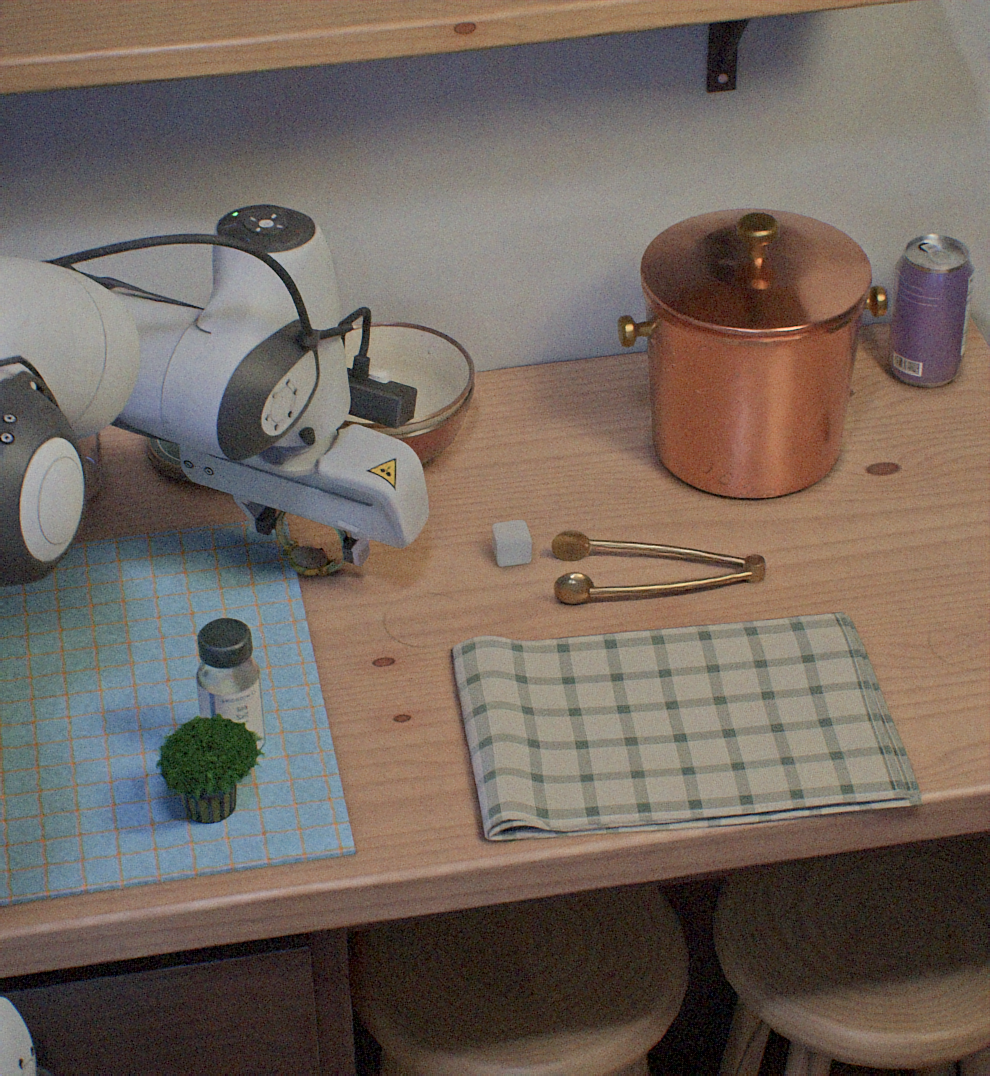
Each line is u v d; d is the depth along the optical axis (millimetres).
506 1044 2055
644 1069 2142
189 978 1834
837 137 2205
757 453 2084
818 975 2109
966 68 2188
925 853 2217
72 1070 1867
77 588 2037
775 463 2093
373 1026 2088
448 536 2089
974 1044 2067
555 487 2139
